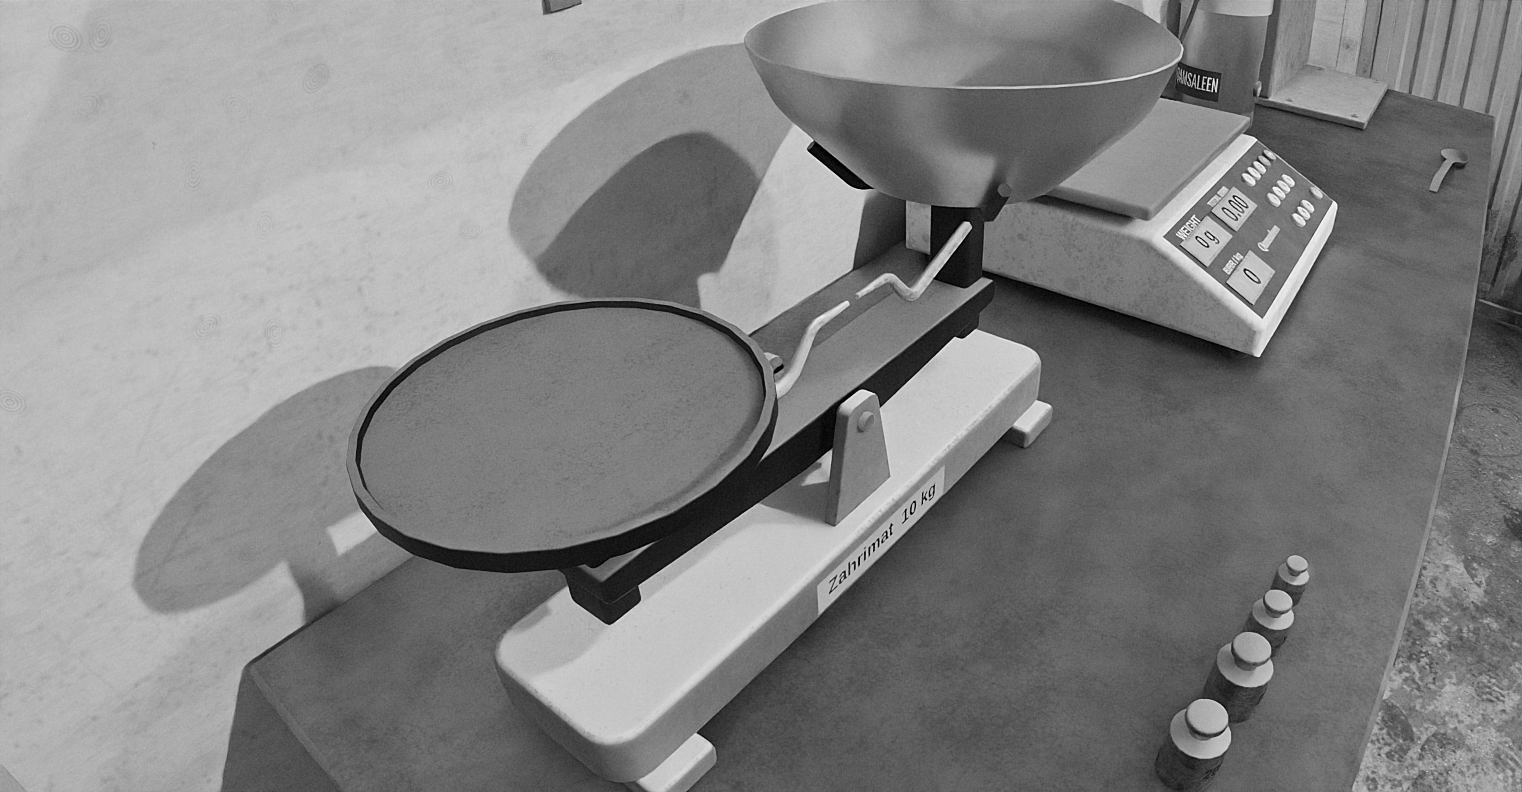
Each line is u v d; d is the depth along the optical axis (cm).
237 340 43.4
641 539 29.7
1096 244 71.2
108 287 37.1
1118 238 69.7
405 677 47.7
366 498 31.2
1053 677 45.7
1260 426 61.7
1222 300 66.3
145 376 39.9
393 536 30.2
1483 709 128.4
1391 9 210.8
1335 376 66.2
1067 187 71.3
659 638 43.2
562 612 44.9
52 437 36.8
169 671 45.0
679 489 31.3
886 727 44.0
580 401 36.0
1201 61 109.3
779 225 75.2
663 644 42.9
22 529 36.5
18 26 30.0
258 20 38.6
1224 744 37.8
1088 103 40.7
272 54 39.8
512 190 54.0
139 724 44.1
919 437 55.0
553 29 52.1
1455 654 138.8
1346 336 70.9
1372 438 59.5
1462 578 153.1
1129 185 71.2
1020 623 48.9
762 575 46.4
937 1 59.9
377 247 48.2
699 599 45.2
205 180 39.3
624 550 29.6
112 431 39.2
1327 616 46.9
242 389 44.4
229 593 47.0
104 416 38.7
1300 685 43.3
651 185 62.8
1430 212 91.8
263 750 51.5
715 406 35.2
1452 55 206.7
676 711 40.3
